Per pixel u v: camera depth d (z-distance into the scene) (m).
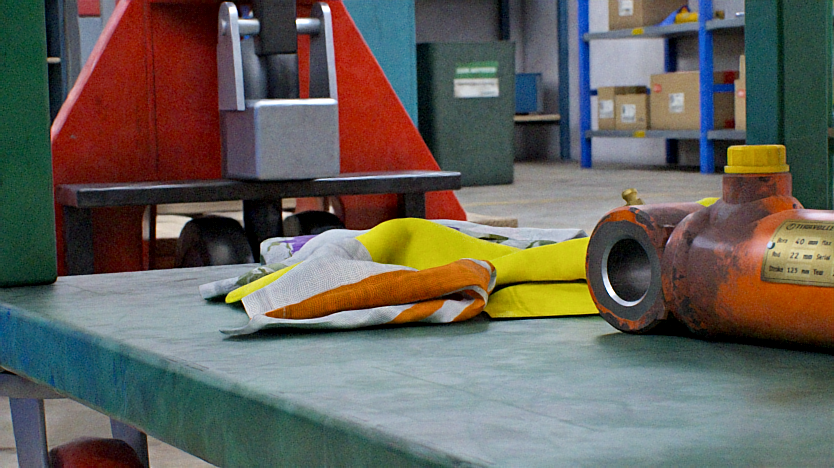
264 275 0.863
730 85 6.771
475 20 8.978
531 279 0.810
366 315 0.745
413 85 6.090
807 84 1.204
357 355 0.673
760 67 1.211
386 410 0.551
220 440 0.631
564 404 0.553
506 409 0.547
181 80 1.990
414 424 0.525
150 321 0.801
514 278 0.813
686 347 0.671
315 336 0.732
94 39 7.699
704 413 0.531
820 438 0.489
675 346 0.675
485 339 0.708
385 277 0.786
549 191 5.828
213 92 2.005
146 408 0.702
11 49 0.967
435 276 0.756
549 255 0.807
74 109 1.948
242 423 0.611
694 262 0.672
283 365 0.653
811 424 0.510
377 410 0.551
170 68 1.985
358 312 0.746
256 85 1.918
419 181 1.974
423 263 0.823
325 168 1.857
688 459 0.465
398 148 2.094
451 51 6.273
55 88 7.811
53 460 0.948
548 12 8.817
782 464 0.456
